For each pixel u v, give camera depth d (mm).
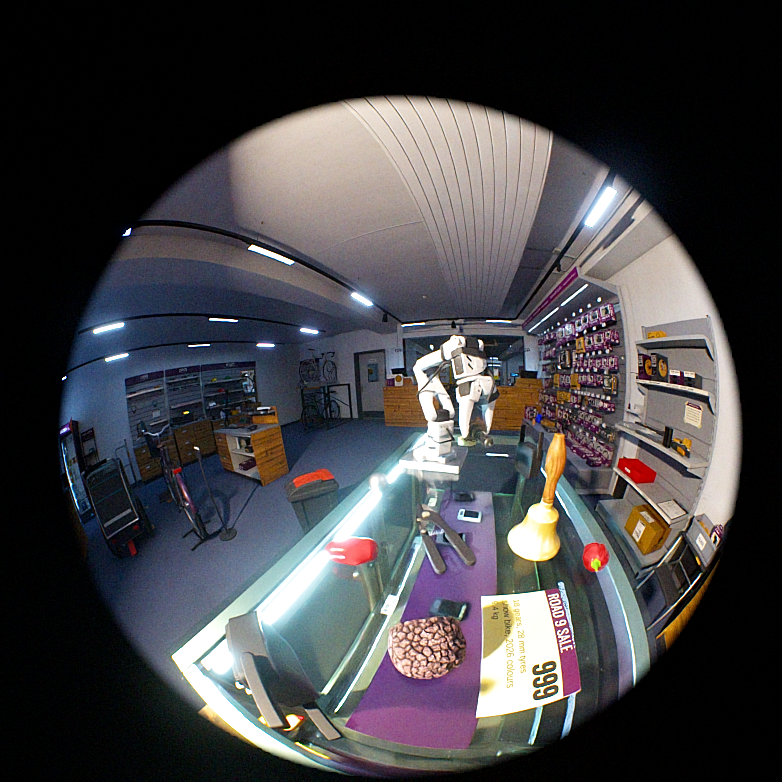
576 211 541
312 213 1003
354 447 3963
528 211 729
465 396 340
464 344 333
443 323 5130
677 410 571
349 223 1271
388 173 647
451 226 1170
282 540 1491
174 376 2729
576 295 1531
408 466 532
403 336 5571
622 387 1366
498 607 154
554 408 3563
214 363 3792
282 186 544
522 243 1207
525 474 425
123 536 503
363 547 229
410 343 6359
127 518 622
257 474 2545
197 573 879
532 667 75
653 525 608
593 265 1023
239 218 686
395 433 4838
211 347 3598
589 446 2008
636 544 720
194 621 483
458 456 540
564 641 86
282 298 2292
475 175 505
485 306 3303
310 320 4296
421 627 111
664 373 660
